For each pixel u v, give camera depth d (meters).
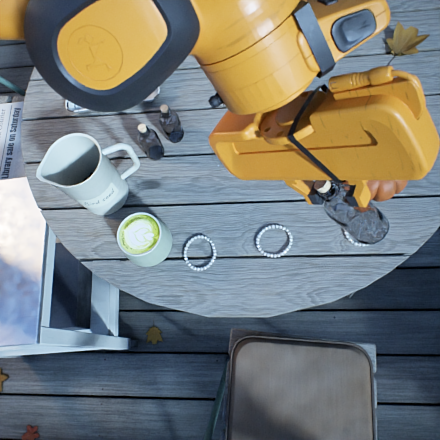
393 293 1.368
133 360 1.400
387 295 1.368
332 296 0.695
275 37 0.256
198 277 0.735
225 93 0.294
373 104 0.269
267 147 0.364
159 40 0.239
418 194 0.738
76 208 0.829
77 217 0.807
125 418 1.339
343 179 0.341
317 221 0.743
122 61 0.244
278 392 0.847
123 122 0.871
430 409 1.240
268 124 0.345
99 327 1.231
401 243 0.711
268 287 0.713
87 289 1.242
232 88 0.284
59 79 0.255
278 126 0.334
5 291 0.849
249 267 0.730
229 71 0.273
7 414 1.390
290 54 0.264
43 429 1.359
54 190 0.835
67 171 0.748
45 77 0.262
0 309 0.837
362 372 0.845
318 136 0.319
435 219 0.717
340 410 0.822
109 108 0.275
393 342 1.317
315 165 0.345
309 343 0.885
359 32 0.271
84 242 0.787
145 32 0.235
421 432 1.223
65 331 0.927
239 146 0.386
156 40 0.239
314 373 0.852
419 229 0.715
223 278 0.729
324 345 0.878
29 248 0.876
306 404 0.833
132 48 0.240
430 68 0.823
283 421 0.828
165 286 0.737
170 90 0.885
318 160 0.326
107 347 1.162
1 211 0.917
